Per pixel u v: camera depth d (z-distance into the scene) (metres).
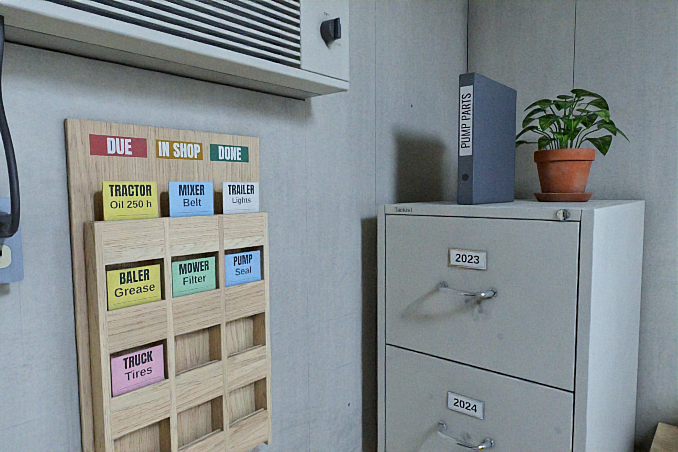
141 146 0.714
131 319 0.677
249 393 0.901
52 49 0.630
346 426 1.162
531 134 1.463
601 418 0.937
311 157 1.022
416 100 1.346
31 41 0.595
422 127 1.379
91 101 0.668
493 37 1.522
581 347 0.832
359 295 1.179
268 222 0.935
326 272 1.077
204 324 0.772
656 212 1.262
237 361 0.828
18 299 0.610
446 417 1.022
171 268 0.763
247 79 0.810
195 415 0.811
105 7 0.555
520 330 0.902
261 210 0.919
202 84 0.805
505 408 0.932
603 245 0.874
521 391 0.909
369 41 1.162
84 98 0.660
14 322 0.608
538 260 0.871
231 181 0.846
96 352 0.654
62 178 0.643
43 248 0.629
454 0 1.496
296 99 0.979
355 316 1.170
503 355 0.928
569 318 0.842
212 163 0.814
